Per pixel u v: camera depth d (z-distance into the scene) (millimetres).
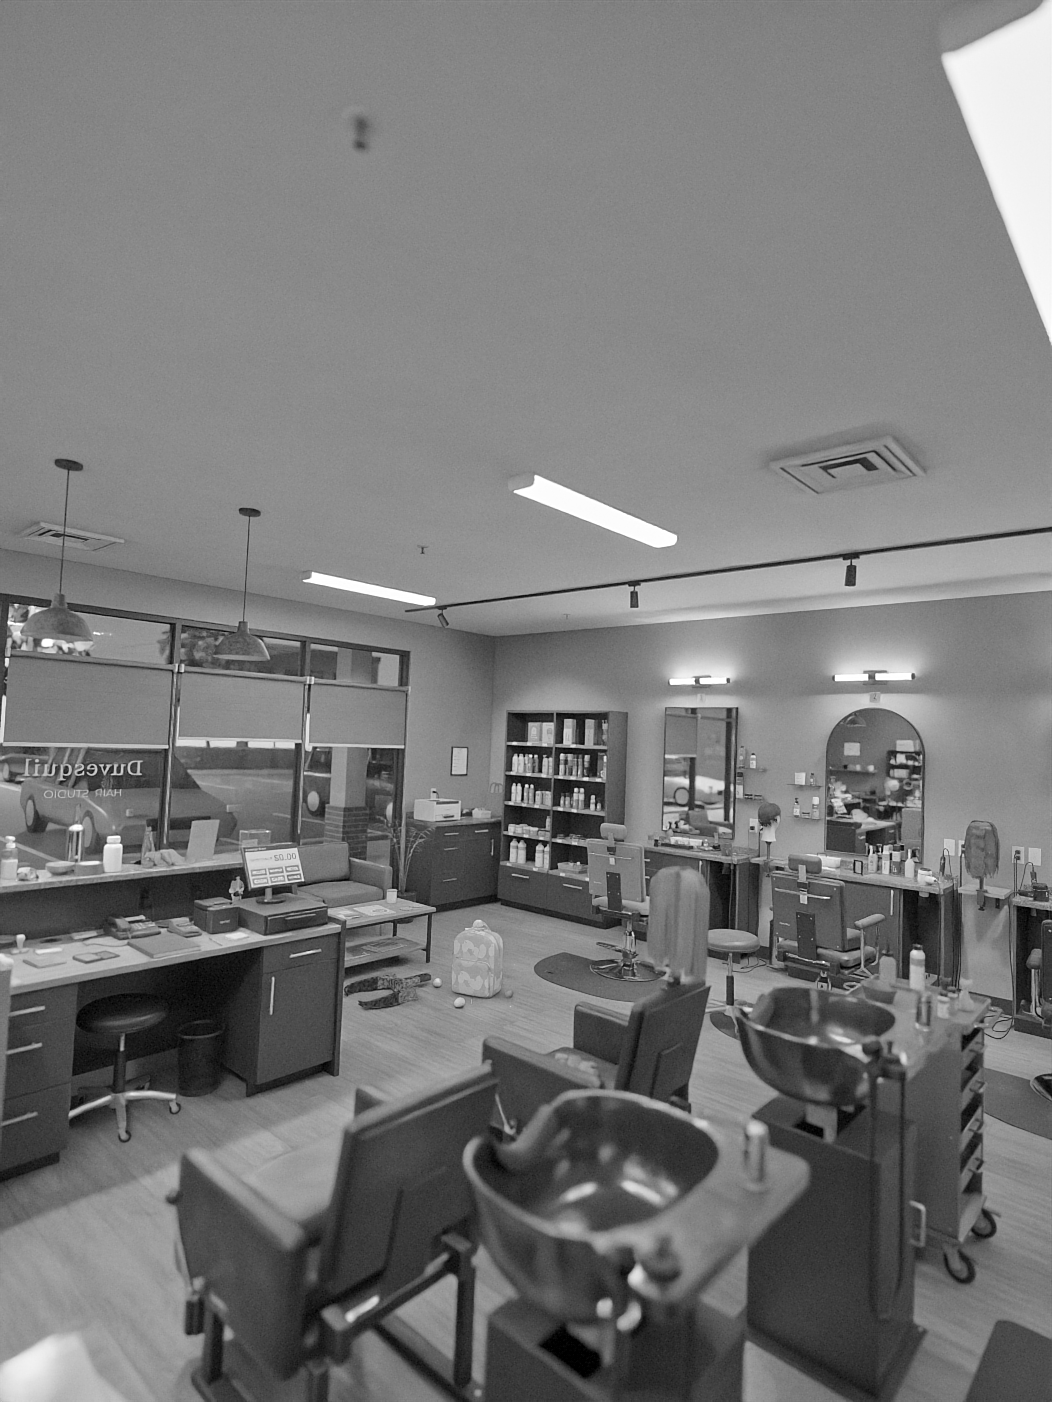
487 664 8641
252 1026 3660
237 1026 3751
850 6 1181
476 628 8145
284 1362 1698
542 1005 5069
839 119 1394
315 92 1379
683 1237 1284
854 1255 2128
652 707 7283
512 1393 1437
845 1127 2476
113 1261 2506
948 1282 2559
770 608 6314
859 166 1504
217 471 3449
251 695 6524
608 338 2182
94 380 2577
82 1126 3334
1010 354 2185
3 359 2451
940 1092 2613
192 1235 1974
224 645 3906
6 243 1852
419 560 5061
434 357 2331
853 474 3117
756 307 2000
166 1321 2263
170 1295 2367
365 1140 1704
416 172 1566
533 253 1813
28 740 5291
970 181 1532
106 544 4852
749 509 3703
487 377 2447
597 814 7272
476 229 1735
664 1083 2738
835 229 1689
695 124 1418
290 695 6800
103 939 3526
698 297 1965
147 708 5884
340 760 10371
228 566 5482
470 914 7579
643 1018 2584
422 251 1821
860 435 2785
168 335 2260
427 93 1372
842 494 3435
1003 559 4458
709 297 1963
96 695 5617
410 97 1382
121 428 2988
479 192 1616
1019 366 2250
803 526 3952
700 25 1222
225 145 1513
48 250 1873
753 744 6585
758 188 1574
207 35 1273
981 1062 2852
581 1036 3298
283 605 6744
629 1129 1765
